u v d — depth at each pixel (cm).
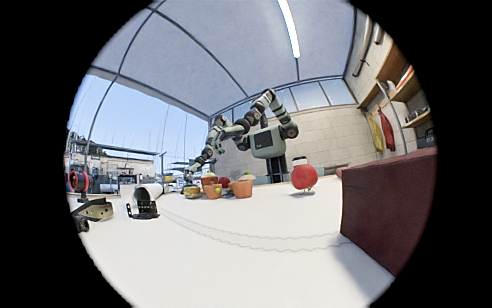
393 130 58.7
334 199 12.5
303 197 18.3
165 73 108.7
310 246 5.1
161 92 144.9
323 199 14.1
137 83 88.4
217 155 277.8
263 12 41.9
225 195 33.4
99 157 128.0
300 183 19.7
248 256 5.3
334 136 168.1
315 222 8.2
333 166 116.6
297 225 8.7
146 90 113.8
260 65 151.5
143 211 11.1
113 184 194.1
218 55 116.7
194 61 113.1
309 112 190.8
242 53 120.3
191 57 102.7
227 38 85.7
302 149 194.7
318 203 13.1
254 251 5.9
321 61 124.9
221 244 6.9
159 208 16.0
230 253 5.7
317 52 104.9
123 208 10.1
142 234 5.4
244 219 12.4
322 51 98.6
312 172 19.0
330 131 172.0
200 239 7.5
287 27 66.5
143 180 364.9
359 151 142.1
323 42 76.8
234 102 261.1
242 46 105.5
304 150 193.0
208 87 185.9
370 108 106.0
